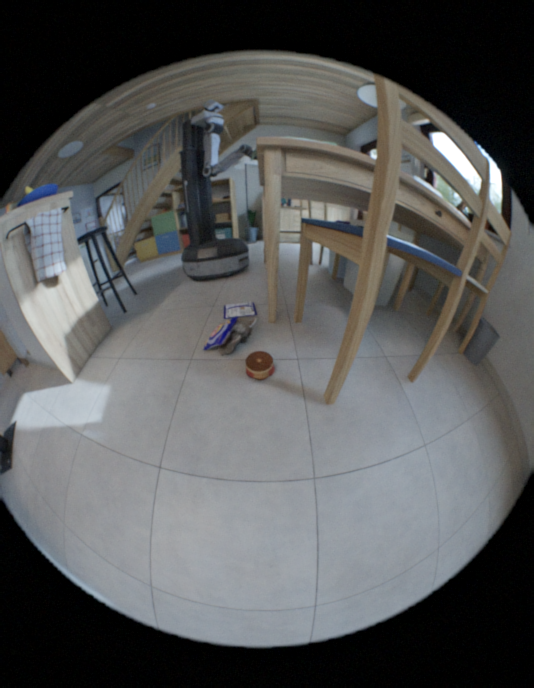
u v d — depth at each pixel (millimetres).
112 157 848
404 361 578
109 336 766
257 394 513
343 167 305
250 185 2160
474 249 143
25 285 178
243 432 425
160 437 399
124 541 139
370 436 384
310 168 329
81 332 573
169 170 1300
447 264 210
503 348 285
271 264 584
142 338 732
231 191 1684
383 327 754
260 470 349
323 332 723
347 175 325
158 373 573
